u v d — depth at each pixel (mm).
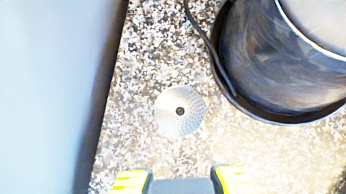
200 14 450
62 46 340
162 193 123
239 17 314
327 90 289
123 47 450
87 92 440
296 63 258
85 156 483
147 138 434
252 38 291
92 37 420
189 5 452
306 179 419
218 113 434
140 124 437
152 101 439
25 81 283
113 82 445
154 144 433
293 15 222
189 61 443
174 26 450
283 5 224
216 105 435
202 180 131
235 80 387
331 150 422
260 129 429
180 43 447
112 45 511
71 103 393
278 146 425
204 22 448
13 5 247
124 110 440
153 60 446
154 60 446
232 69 377
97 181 431
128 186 202
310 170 420
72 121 407
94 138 510
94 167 433
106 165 432
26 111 294
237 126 431
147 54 447
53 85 337
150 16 453
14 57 260
